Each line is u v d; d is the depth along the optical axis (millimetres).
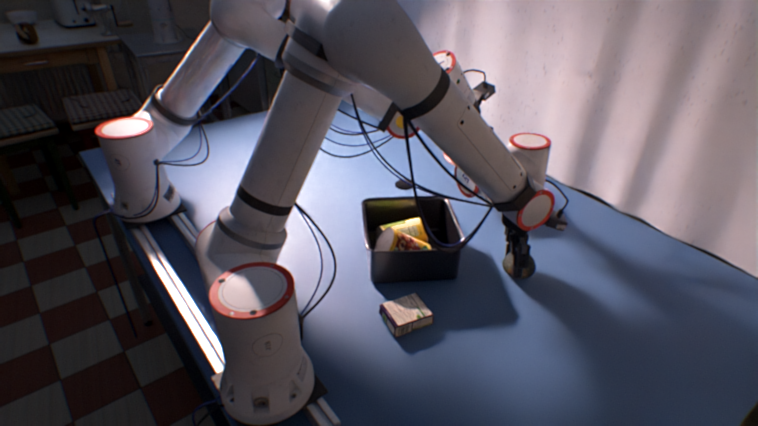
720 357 939
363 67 588
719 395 867
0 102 2945
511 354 924
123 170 1115
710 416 831
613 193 1365
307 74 667
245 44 970
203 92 1176
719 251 1199
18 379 1724
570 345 948
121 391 1694
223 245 760
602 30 1239
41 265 2222
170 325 1649
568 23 1313
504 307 1028
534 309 1026
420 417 808
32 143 2329
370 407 820
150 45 2741
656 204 1281
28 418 1604
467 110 665
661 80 1169
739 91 1053
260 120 1794
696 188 1182
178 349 1566
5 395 1671
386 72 584
